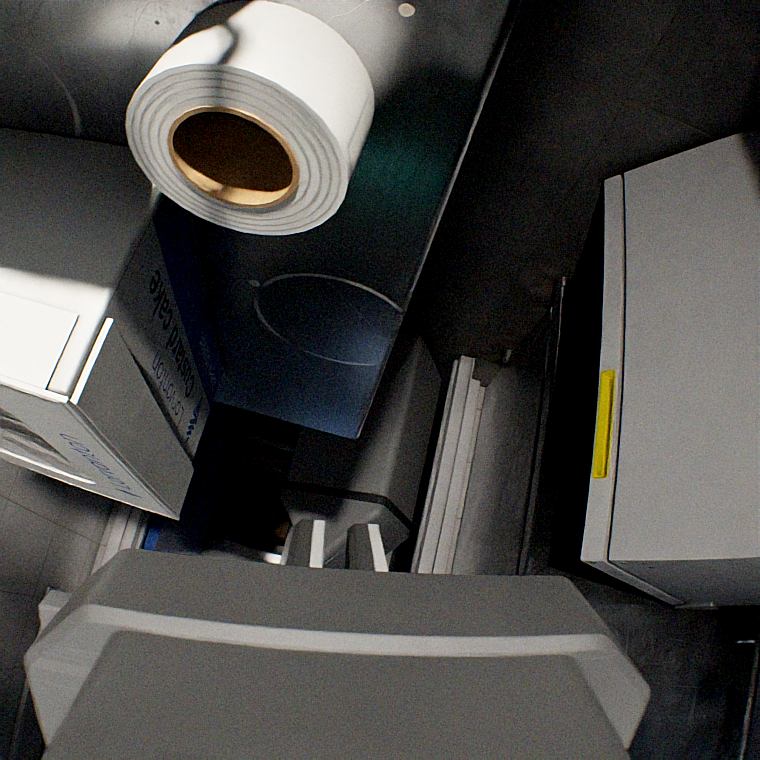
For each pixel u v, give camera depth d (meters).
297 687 0.080
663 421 0.891
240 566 0.109
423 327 2.045
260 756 0.065
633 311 1.027
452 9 0.132
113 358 0.190
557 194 1.333
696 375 0.878
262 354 0.351
